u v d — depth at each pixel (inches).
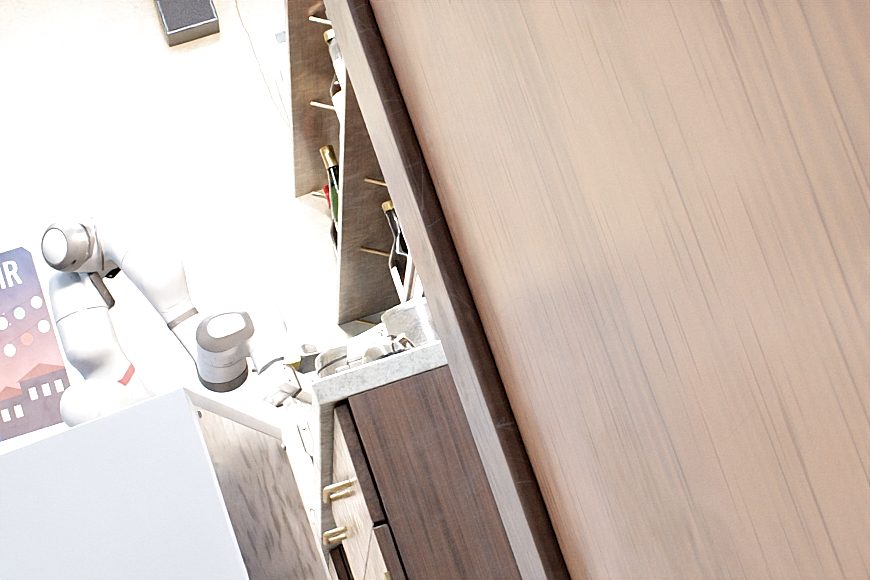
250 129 254.32
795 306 12.18
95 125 253.50
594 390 18.88
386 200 205.63
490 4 18.05
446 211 24.19
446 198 23.88
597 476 20.06
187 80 255.21
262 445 113.79
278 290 250.40
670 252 14.64
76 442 102.16
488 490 119.51
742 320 13.38
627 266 16.07
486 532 119.02
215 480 101.30
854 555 12.58
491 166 20.44
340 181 196.15
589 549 21.81
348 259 222.18
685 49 12.74
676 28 12.79
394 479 119.38
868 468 11.79
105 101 254.17
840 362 11.69
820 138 10.86
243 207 252.28
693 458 15.91
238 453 107.81
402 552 118.56
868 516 12.07
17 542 101.89
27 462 102.38
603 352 17.97
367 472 119.87
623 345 17.09
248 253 251.15
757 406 13.67
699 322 14.46
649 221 14.95
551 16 15.95
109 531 101.30
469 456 119.86
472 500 119.35
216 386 177.75
